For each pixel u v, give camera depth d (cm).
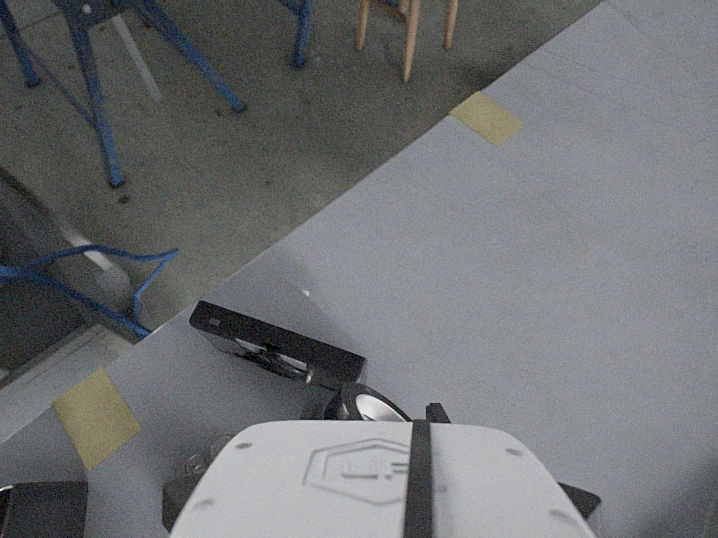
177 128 151.2
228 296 44.5
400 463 12.9
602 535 15.5
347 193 49.4
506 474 12.6
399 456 13.6
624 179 49.3
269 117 152.5
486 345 41.8
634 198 48.2
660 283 44.1
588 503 15.4
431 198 48.8
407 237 46.9
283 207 137.2
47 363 60.2
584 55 57.3
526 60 57.2
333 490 11.4
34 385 63.8
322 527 9.8
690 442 38.2
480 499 11.1
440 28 168.8
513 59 161.2
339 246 46.6
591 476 37.2
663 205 47.8
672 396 39.7
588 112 53.4
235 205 137.9
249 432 15.7
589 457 37.8
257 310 43.8
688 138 51.4
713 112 52.8
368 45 166.0
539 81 55.6
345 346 42.0
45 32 171.6
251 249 131.3
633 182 49.1
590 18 60.0
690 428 38.6
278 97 156.2
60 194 140.8
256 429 15.9
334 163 143.9
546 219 47.4
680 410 39.2
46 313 64.4
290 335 33.7
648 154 50.6
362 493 11.1
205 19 173.6
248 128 150.7
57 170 144.7
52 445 39.1
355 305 43.8
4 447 39.1
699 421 38.8
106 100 157.0
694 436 38.4
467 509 10.6
